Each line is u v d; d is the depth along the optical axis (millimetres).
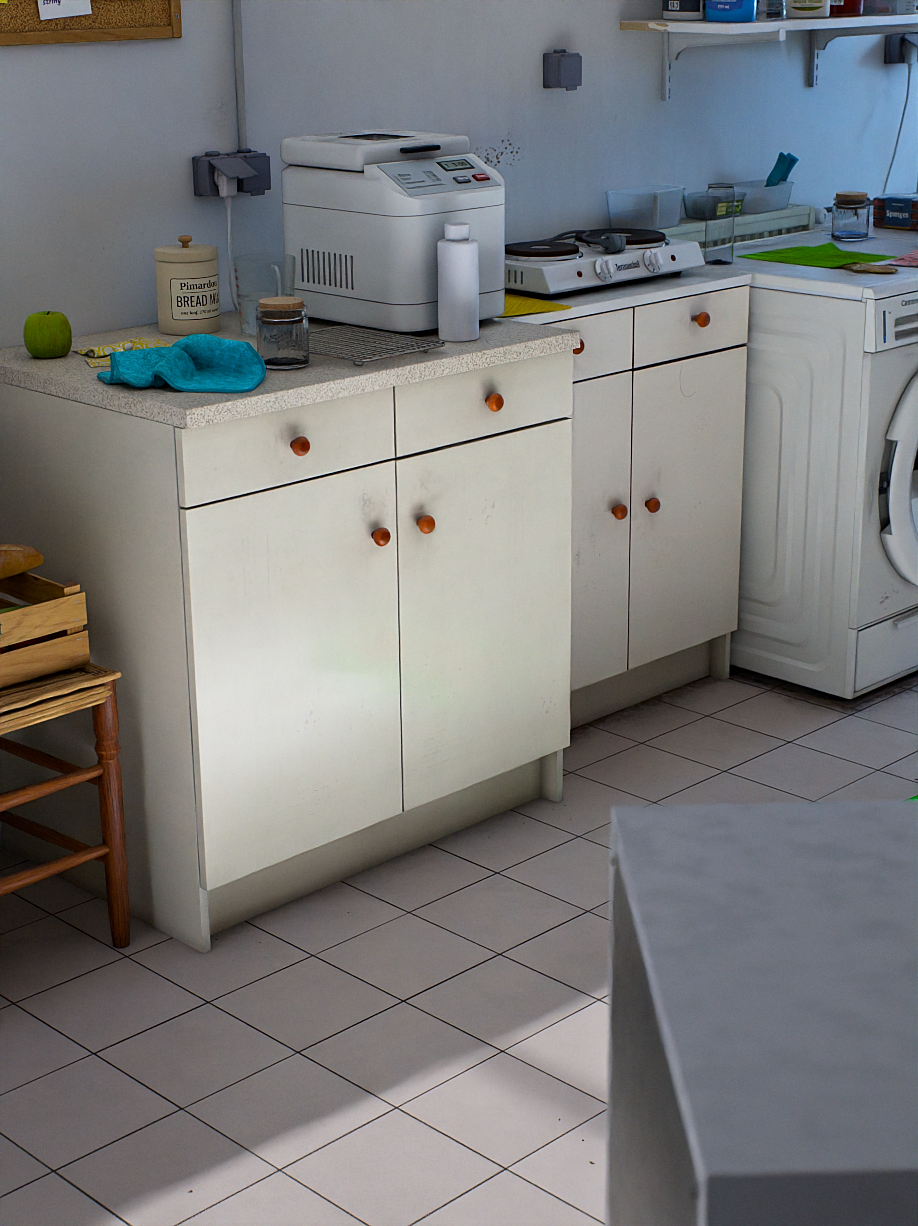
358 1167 2558
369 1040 2856
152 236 3434
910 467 3941
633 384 3793
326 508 3060
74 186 3303
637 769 3785
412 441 3158
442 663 3319
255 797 3088
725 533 4101
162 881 3143
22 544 3210
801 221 4544
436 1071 2775
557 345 3322
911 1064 1157
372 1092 2726
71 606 2957
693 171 4401
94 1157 2586
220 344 3003
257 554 2983
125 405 2916
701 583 4081
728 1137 1088
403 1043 2847
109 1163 2573
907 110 4919
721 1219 1065
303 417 2988
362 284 3319
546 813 3598
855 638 4027
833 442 3951
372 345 3158
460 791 3509
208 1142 2616
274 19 3514
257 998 2974
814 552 4041
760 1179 1058
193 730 2986
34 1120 2670
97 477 3011
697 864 1412
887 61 4797
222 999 2973
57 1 3191
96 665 3028
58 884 3346
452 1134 2627
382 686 3231
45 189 3266
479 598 3347
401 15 3716
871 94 4800
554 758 3617
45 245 3289
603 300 3690
